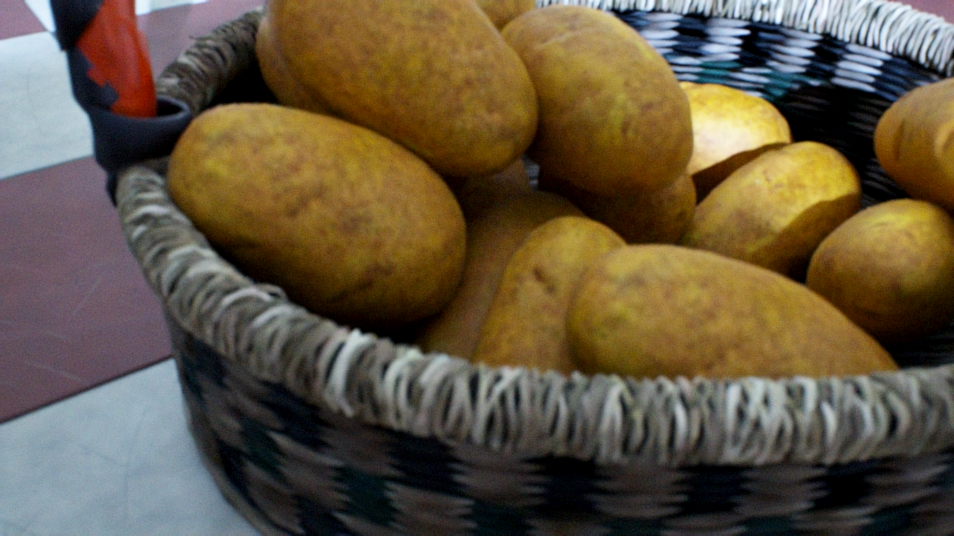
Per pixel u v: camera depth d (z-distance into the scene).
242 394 0.302
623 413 0.250
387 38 0.335
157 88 0.378
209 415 0.335
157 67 0.671
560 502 0.279
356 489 0.299
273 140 0.315
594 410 0.249
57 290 0.469
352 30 0.335
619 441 0.250
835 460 0.262
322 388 0.262
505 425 0.253
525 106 0.356
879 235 0.365
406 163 0.342
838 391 0.253
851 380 0.262
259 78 0.459
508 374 0.257
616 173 0.350
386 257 0.330
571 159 0.364
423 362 0.256
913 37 0.474
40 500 0.367
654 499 0.275
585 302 0.287
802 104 0.537
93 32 0.319
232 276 0.288
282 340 0.266
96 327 0.448
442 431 0.258
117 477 0.377
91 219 0.519
